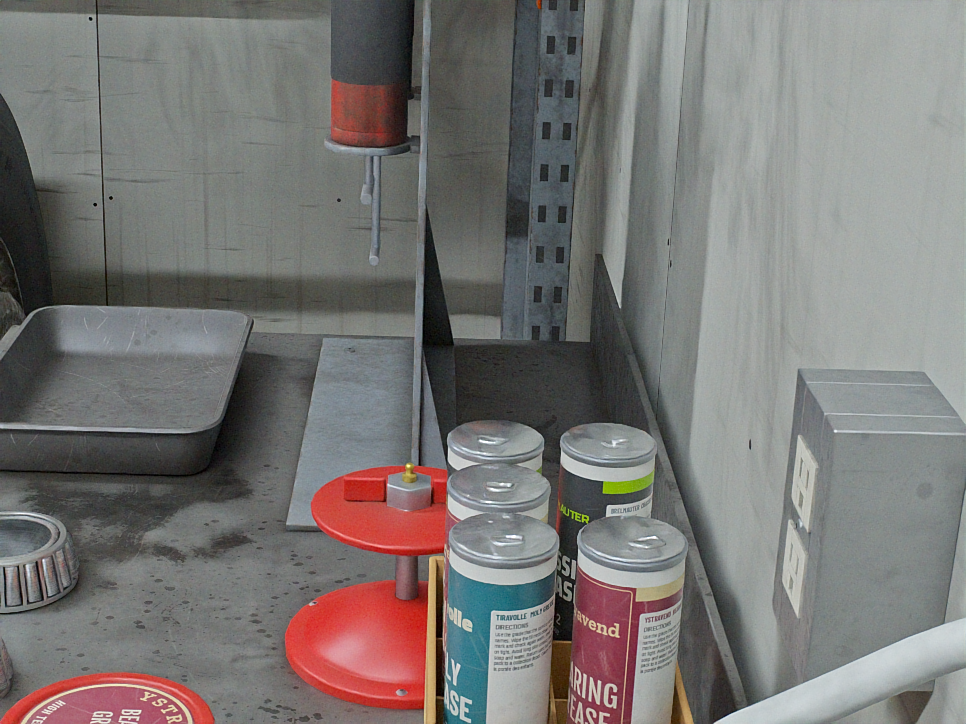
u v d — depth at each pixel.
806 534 0.675
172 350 1.710
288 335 1.794
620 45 1.874
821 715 0.349
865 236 0.805
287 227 2.846
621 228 1.817
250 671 1.136
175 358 1.704
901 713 0.720
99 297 2.880
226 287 2.880
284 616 1.210
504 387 1.671
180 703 0.924
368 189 1.341
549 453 1.516
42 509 1.362
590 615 0.802
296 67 2.753
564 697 0.942
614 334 1.577
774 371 1.006
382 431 1.534
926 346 0.701
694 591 1.081
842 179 0.852
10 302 2.365
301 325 2.906
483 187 2.830
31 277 2.627
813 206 0.915
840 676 0.350
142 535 1.325
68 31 2.723
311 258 2.865
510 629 0.793
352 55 1.295
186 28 2.726
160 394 1.607
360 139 1.316
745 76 1.123
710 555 1.207
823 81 0.899
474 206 2.841
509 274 2.596
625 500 0.908
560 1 1.881
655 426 1.320
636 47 1.727
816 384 0.681
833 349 0.862
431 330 1.759
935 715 0.673
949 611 0.660
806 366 0.922
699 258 1.293
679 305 1.388
